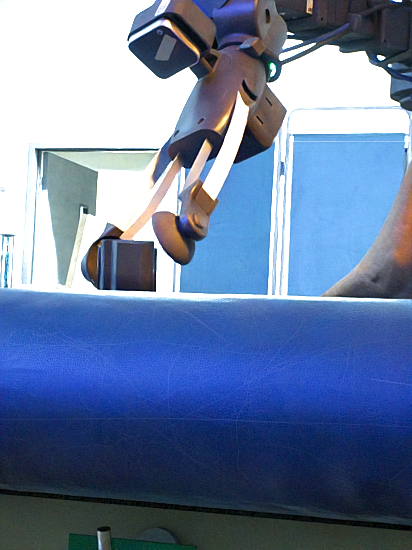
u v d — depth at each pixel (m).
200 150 0.964
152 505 0.557
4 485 0.567
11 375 0.541
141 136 9.209
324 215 5.553
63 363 0.536
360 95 8.794
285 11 1.215
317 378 0.498
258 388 0.505
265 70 1.055
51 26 9.460
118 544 0.588
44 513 0.637
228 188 5.765
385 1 1.287
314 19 1.223
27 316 0.558
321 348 0.505
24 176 9.437
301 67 8.921
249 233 5.691
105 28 9.341
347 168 5.539
